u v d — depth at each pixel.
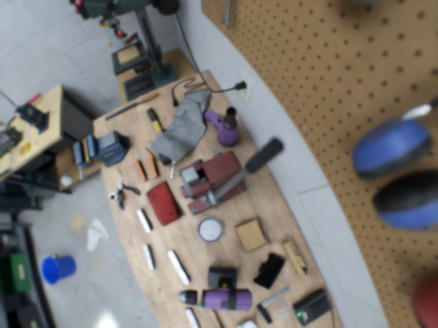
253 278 0.571
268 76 0.379
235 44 0.439
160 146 0.674
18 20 0.492
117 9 0.535
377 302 0.284
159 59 0.909
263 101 0.510
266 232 0.623
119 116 0.774
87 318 1.157
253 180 0.682
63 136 0.866
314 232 0.524
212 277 0.516
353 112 0.210
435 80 0.093
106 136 0.635
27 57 0.667
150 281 0.564
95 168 1.424
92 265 1.334
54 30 0.652
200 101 0.745
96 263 1.342
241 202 0.657
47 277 1.065
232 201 0.659
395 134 0.116
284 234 0.619
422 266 0.150
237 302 0.360
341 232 0.377
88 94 1.205
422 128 0.103
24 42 0.593
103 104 1.394
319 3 0.165
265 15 0.272
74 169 1.421
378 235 0.230
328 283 0.529
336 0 0.143
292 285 0.558
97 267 1.331
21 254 1.134
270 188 0.672
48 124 0.827
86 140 0.601
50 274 1.115
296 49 0.255
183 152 0.658
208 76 0.839
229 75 0.656
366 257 0.272
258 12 0.283
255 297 0.548
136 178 0.684
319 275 0.564
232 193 0.628
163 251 0.601
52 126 0.828
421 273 0.152
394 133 0.117
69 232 1.419
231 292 0.381
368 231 0.254
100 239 1.416
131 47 0.829
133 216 0.638
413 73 0.110
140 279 0.565
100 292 1.256
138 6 0.568
